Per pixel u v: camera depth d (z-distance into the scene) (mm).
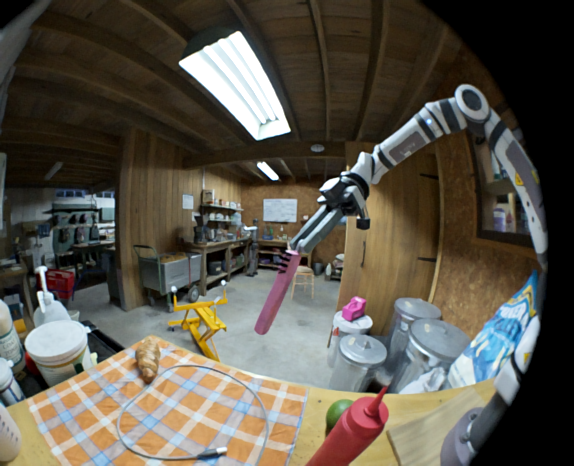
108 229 5780
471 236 596
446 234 942
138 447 182
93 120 1670
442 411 119
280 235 5195
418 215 1153
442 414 113
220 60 846
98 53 670
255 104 1414
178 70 1126
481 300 436
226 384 359
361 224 335
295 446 198
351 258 1513
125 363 389
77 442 145
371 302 1459
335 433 122
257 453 192
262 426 248
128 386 318
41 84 640
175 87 1194
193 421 257
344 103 1382
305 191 4709
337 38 582
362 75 876
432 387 406
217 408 292
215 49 739
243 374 391
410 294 1262
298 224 4930
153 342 443
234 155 2705
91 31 389
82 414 208
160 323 2215
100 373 333
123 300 2384
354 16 317
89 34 396
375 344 1022
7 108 628
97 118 1653
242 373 395
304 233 317
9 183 2367
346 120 1705
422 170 1052
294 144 2294
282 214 5072
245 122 1475
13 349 284
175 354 453
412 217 1187
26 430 101
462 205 680
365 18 289
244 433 235
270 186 5110
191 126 2044
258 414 277
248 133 2512
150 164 2519
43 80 633
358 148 1321
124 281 2363
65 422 172
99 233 5374
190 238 3578
